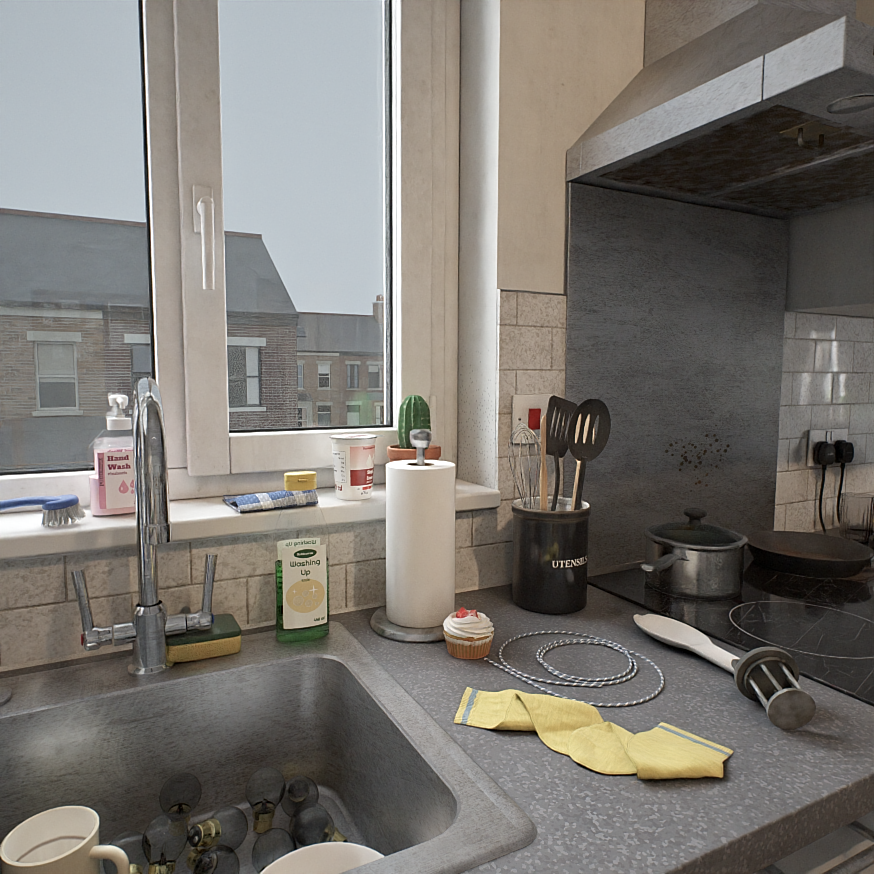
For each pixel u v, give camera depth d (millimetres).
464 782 576
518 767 602
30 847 639
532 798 558
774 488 1448
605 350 1192
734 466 1381
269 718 818
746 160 1034
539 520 979
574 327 1155
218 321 987
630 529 1257
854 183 1155
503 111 1070
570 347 1155
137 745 749
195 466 989
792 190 1200
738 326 1352
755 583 1123
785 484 1472
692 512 1087
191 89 944
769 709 662
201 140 956
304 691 837
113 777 737
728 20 1027
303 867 641
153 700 756
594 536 1216
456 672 795
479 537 1104
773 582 1129
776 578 1151
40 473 940
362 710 760
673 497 1304
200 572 897
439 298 1181
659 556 1074
